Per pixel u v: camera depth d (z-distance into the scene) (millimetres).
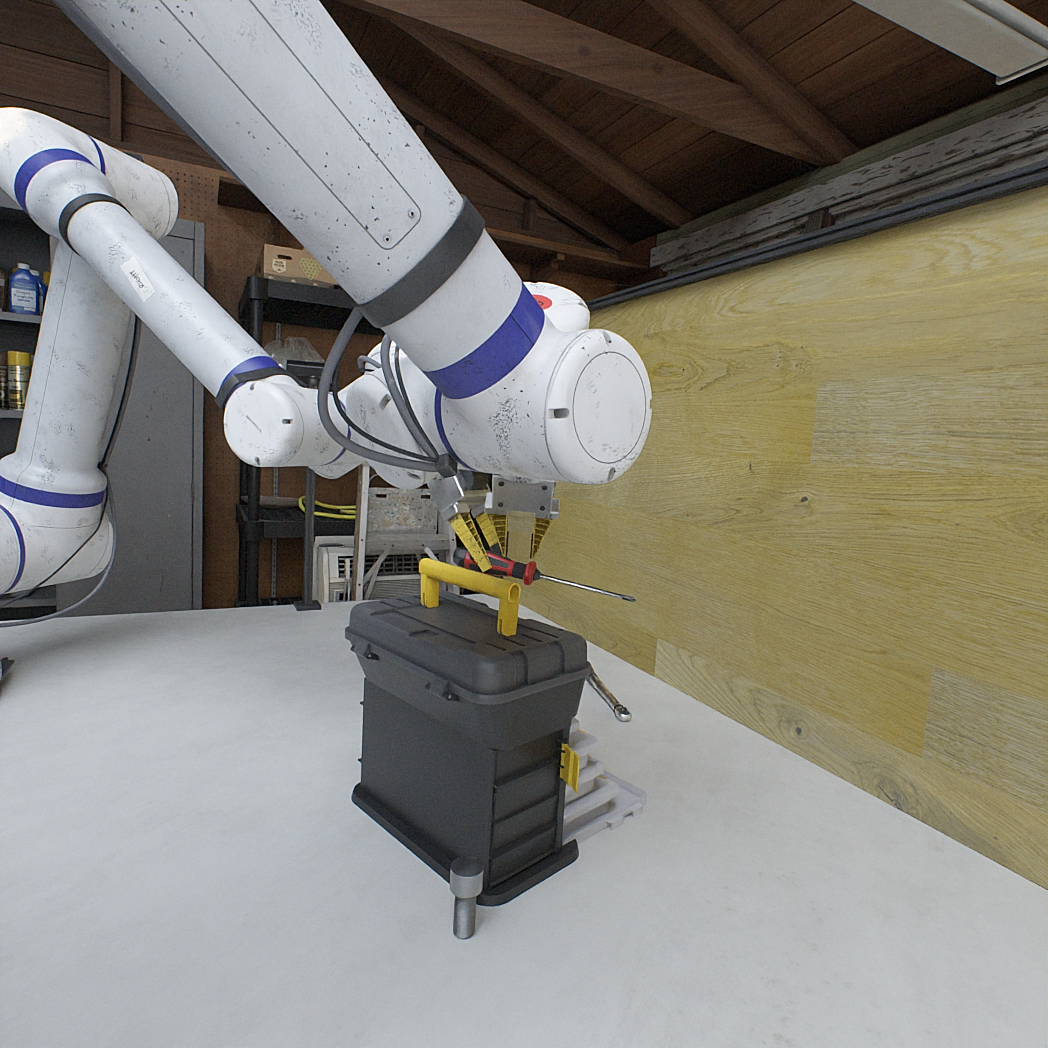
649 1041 502
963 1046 514
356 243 339
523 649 644
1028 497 731
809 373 989
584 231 3503
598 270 3395
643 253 3392
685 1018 524
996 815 758
